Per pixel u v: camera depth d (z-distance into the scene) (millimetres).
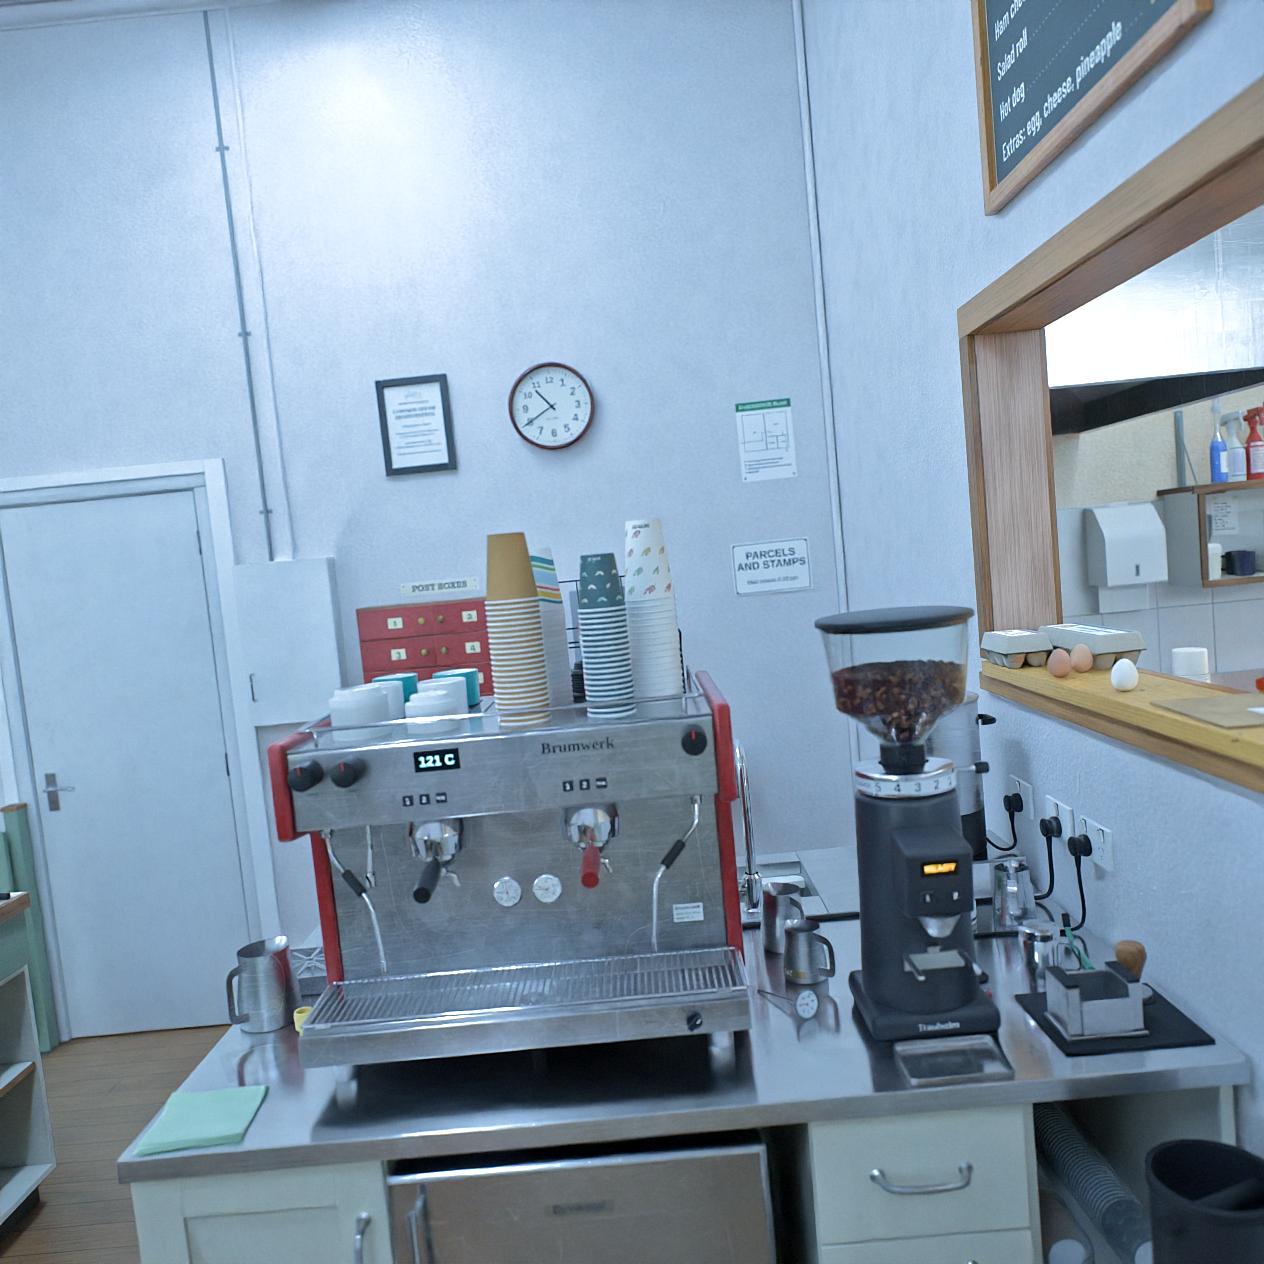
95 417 3845
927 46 2391
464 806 1572
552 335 3817
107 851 3975
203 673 3921
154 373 3832
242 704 3905
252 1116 1514
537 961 1740
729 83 3746
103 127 3763
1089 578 3861
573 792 1570
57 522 3877
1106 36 1551
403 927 1736
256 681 3818
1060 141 1702
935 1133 1456
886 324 2973
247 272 3802
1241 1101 1468
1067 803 1989
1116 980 1538
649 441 3847
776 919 1942
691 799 1610
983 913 2048
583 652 1639
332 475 3859
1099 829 1835
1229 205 1447
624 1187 1441
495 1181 1441
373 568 3886
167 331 3820
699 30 3732
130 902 3991
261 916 3969
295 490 3864
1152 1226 1324
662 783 1569
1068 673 1959
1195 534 3658
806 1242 1644
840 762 3939
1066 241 1729
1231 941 1455
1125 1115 1794
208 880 3983
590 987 1607
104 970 4012
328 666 3813
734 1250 1448
